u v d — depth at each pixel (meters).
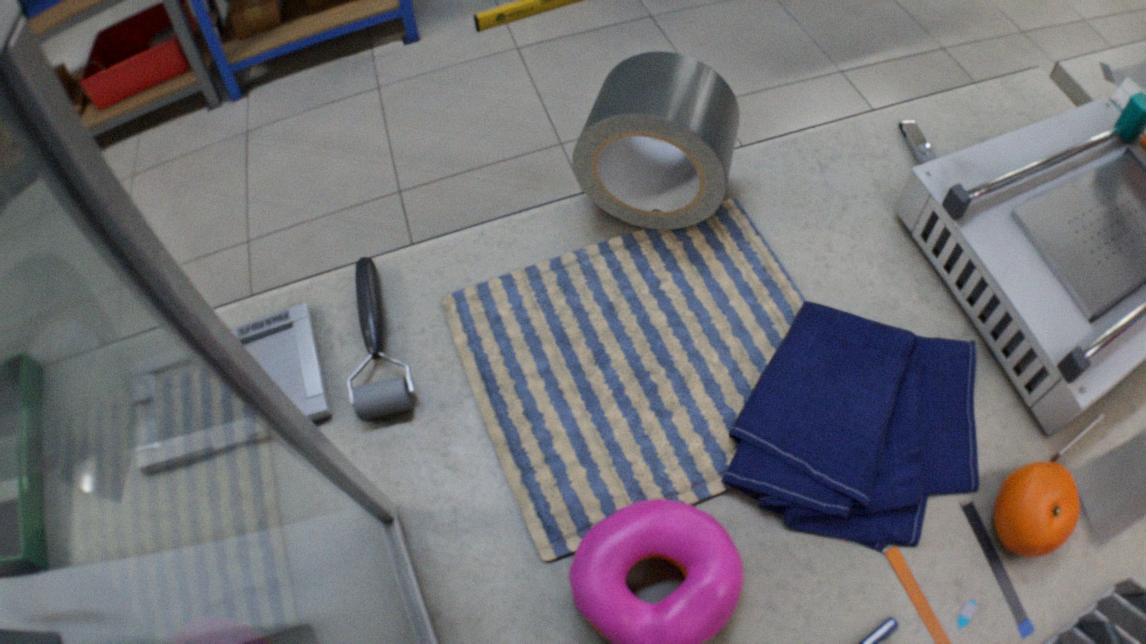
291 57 1.936
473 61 1.902
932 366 0.489
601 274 0.549
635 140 0.601
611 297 0.537
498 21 1.998
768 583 0.410
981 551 0.414
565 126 1.748
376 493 0.392
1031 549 0.382
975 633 0.377
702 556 0.389
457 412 0.481
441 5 2.072
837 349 0.486
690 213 0.552
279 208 1.582
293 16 1.836
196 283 1.442
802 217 0.591
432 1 2.087
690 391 0.491
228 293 1.430
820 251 0.570
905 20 2.078
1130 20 2.240
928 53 1.980
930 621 0.386
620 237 0.571
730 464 0.450
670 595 0.378
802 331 0.494
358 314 0.510
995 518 0.412
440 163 1.670
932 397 0.481
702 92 0.520
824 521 0.431
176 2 1.503
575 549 0.420
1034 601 0.386
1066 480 0.395
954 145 0.650
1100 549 0.403
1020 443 0.463
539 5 2.013
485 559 0.417
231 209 1.578
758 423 0.458
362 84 1.850
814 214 0.594
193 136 1.738
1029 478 0.402
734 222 0.582
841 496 0.426
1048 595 0.387
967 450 0.460
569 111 1.781
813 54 1.945
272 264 1.482
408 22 1.898
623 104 0.503
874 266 0.562
